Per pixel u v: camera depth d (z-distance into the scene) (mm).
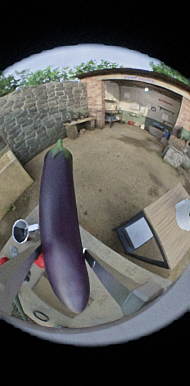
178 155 1309
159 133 2452
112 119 2732
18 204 1345
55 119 1789
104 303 163
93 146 2085
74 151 2013
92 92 1537
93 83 1171
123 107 2844
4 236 1009
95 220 1145
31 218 383
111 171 1583
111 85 1540
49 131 1944
